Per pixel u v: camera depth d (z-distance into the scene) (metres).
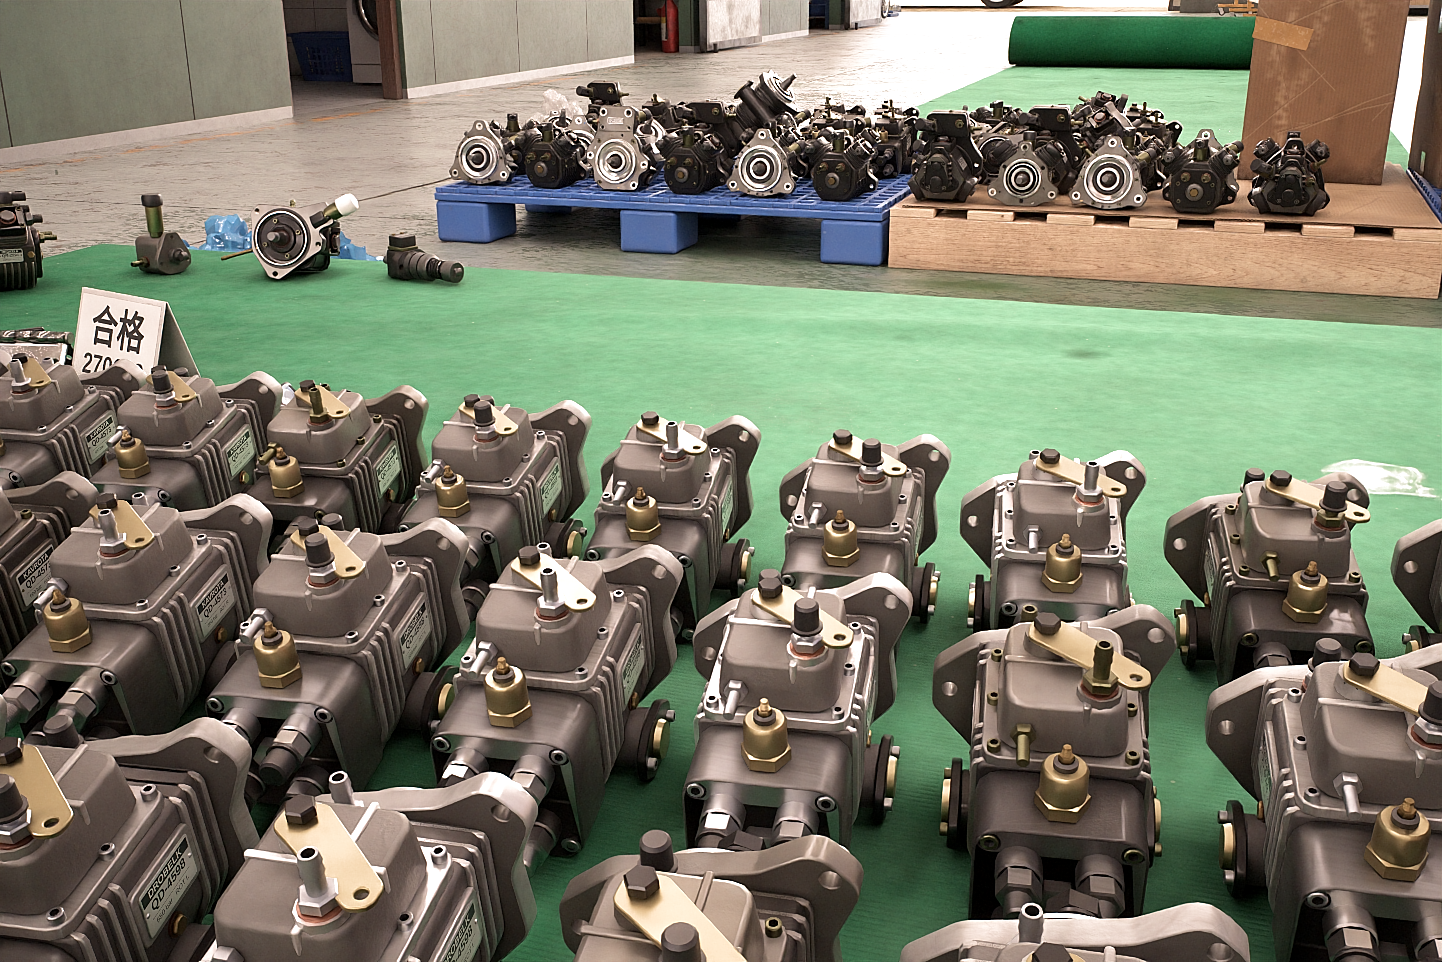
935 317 2.094
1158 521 1.327
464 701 0.824
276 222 2.358
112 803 0.654
